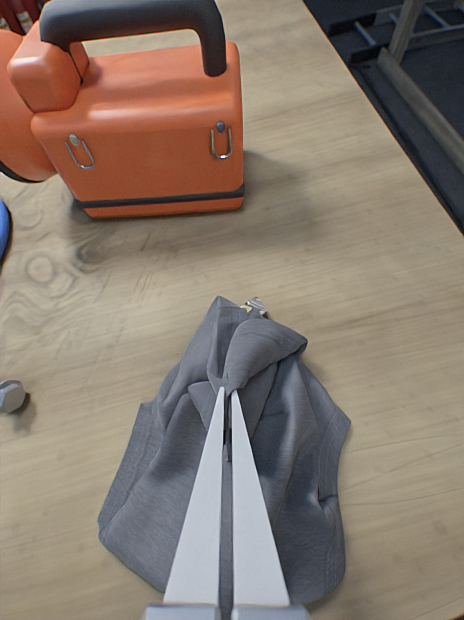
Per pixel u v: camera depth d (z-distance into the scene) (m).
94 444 0.232
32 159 0.281
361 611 0.174
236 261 0.300
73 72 0.257
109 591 0.190
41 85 0.236
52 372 0.264
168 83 0.259
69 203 0.366
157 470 0.207
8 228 0.346
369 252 0.288
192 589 0.078
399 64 1.987
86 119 0.249
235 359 0.180
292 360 0.221
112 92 0.260
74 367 0.264
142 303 0.288
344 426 0.215
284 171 0.356
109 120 0.247
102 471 0.222
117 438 0.232
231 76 0.255
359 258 0.286
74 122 0.249
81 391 0.253
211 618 0.070
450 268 0.271
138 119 0.245
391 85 1.953
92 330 0.279
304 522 0.189
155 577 0.182
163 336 0.269
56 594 0.193
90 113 0.249
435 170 1.566
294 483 0.196
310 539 0.187
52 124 0.251
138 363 0.259
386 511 0.194
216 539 0.090
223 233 0.320
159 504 0.204
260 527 0.093
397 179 0.329
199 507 0.099
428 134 1.699
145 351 0.263
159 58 0.281
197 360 0.219
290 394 0.195
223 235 0.319
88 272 0.313
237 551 0.087
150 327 0.274
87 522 0.209
